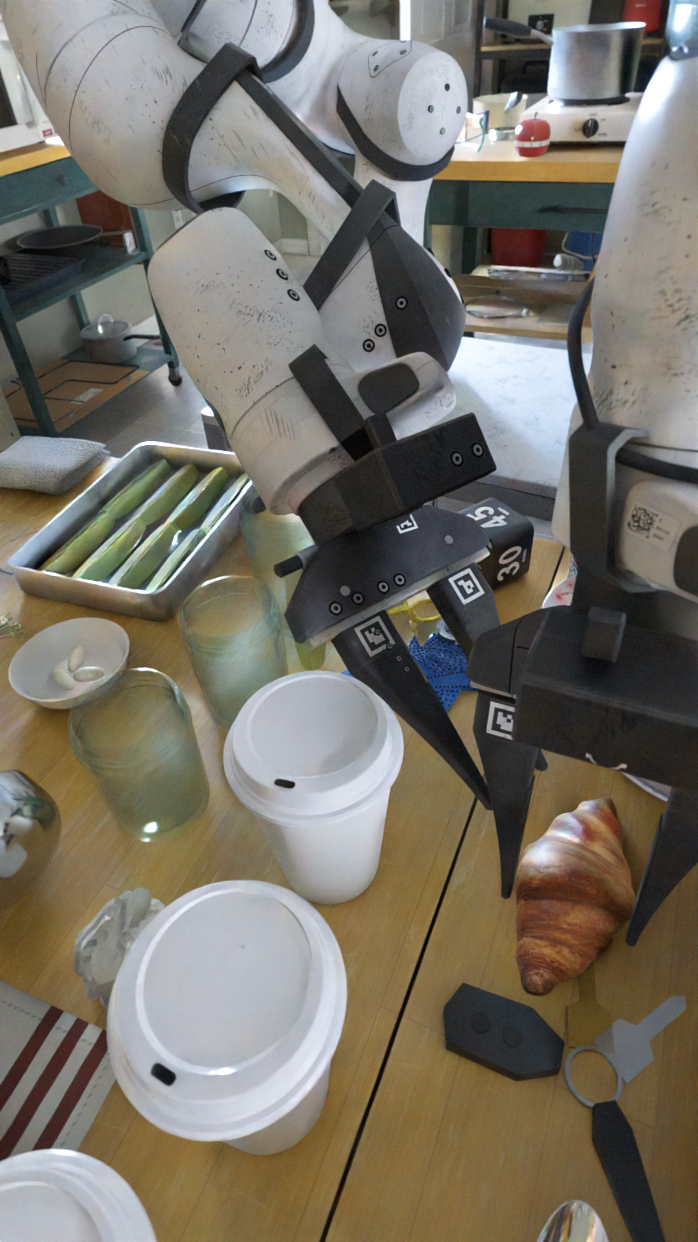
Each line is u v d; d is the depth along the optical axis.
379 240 0.459
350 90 0.766
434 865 0.429
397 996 0.375
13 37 0.499
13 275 2.196
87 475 0.809
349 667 0.391
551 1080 0.343
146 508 0.713
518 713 0.249
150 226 3.092
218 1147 0.331
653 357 0.239
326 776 0.327
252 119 0.473
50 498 0.776
